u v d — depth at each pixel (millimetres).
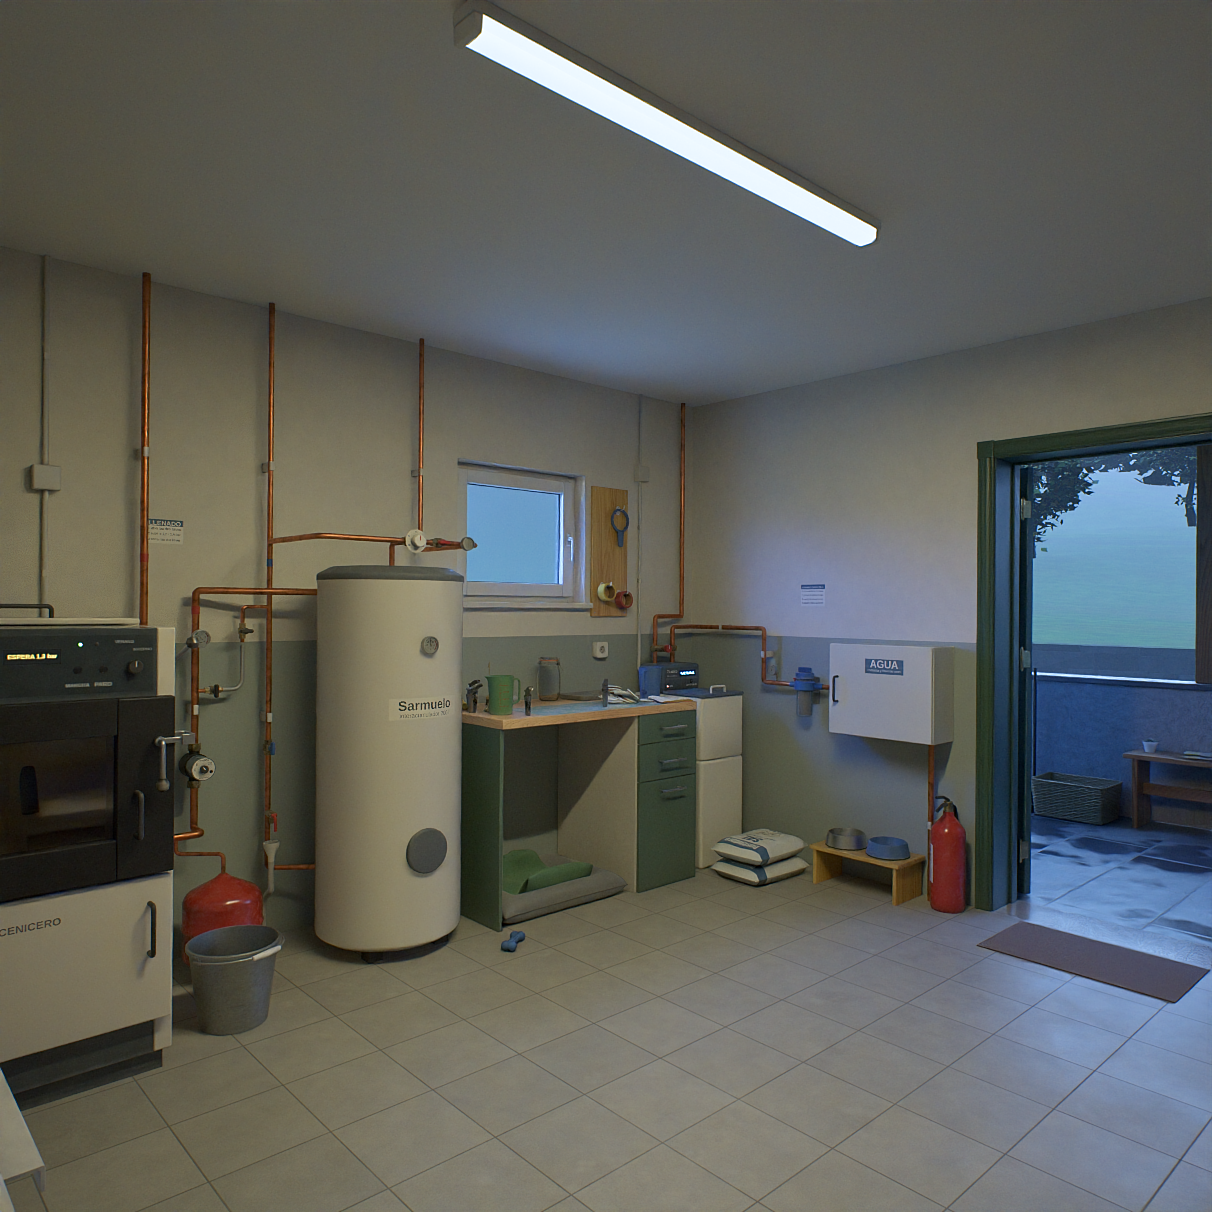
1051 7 1783
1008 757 4109
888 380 4408
